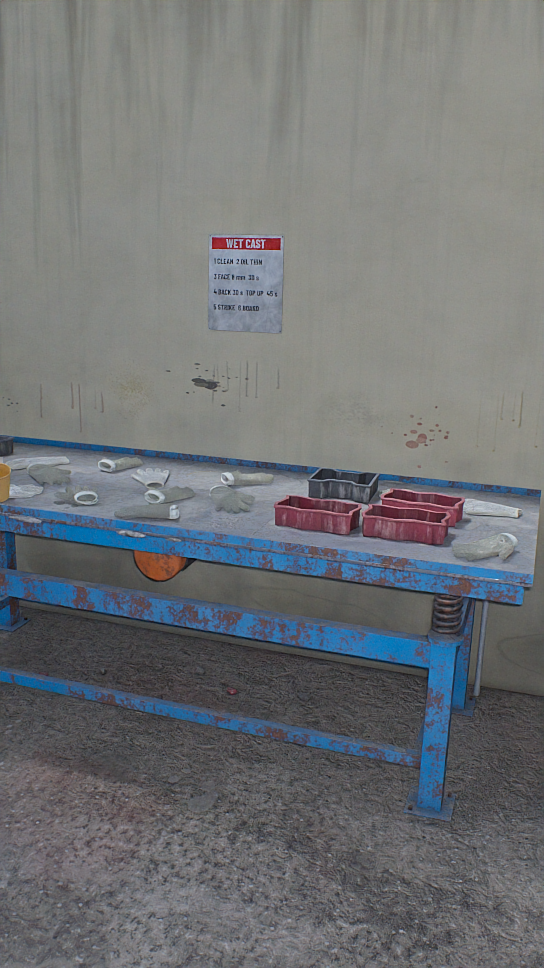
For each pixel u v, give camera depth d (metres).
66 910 2.086
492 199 2.842
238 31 2.980
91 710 3.033
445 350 3.014
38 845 2.320
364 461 3.210
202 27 3.017
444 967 1.939
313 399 3.218
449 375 3.030
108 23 3.126
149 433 3.481
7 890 2.147
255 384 3.279
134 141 3.204
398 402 3.114
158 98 3.133
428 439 3.110
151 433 3.478
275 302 3.173
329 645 2.491
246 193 3.112
